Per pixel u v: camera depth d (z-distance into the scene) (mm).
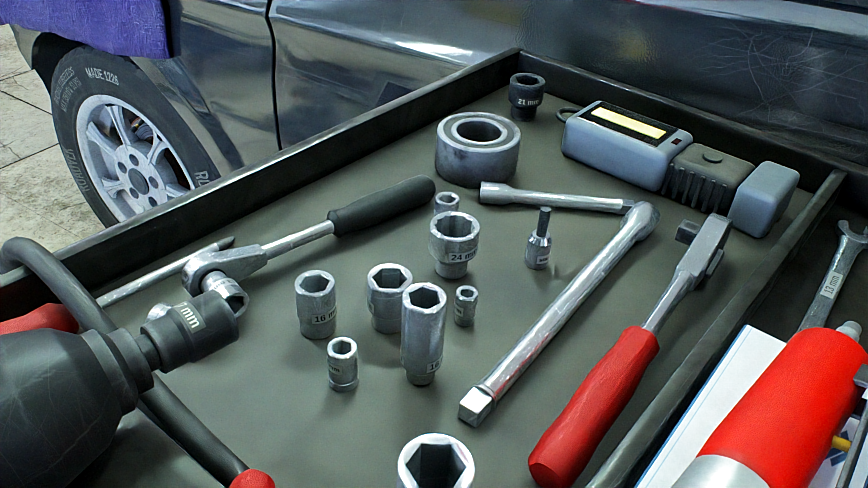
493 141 571
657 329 426
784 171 549
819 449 300
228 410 386
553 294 478
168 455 322
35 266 405
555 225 544
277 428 378
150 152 1497
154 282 455
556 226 543
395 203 527
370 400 396
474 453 371
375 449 370
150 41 1230
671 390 375
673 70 776
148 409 384
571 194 558
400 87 991
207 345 329
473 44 892
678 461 330
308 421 383
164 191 1536
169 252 496
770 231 550
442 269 482
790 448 290
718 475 279
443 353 428
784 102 727
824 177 591
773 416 301
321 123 1104
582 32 818
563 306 443
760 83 735
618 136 585
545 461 342
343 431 378
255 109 1173
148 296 457
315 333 429
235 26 1115
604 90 694
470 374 416
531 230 537
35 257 407
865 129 696
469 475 271
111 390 295
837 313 480
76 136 1623
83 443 281
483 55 887
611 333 450
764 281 455
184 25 1185
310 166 570
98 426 286
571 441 348
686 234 503
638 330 413
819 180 595
